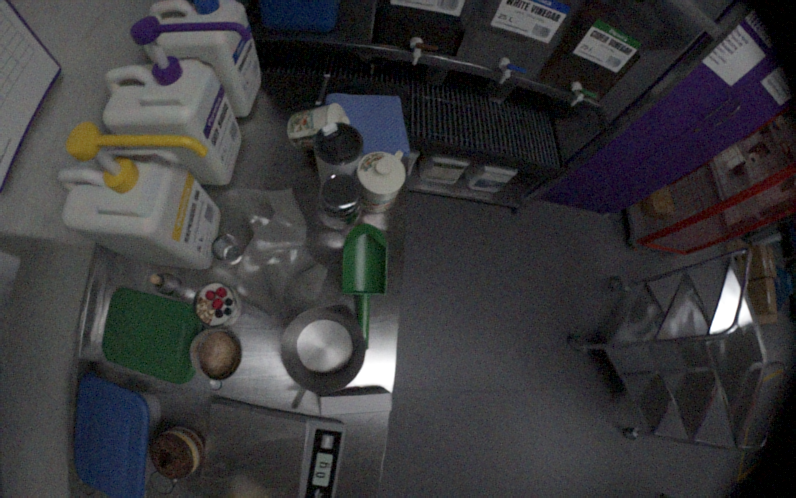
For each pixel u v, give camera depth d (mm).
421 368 1396
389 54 934
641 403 1103
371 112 702
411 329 1447
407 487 1227
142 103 405
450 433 1307
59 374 443
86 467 385
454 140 1179
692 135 784
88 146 260
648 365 1161
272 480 456
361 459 503
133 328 543
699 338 665
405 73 1330
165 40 466
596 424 1295
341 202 514
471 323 1460
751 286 1349
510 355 1416
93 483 376
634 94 781
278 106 706
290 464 467
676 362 899
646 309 1249
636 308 1250
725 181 874
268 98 713
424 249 1559
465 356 1414
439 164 1357
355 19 948
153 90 398
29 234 376
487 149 1160
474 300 1492
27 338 371
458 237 1582
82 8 365
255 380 539
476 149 1150
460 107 1286
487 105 1299
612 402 1328
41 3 277
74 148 255
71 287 489
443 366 1400
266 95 715
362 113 699
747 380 595
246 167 658
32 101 308
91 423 412
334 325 569
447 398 1356
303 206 636
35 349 388
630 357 1177
